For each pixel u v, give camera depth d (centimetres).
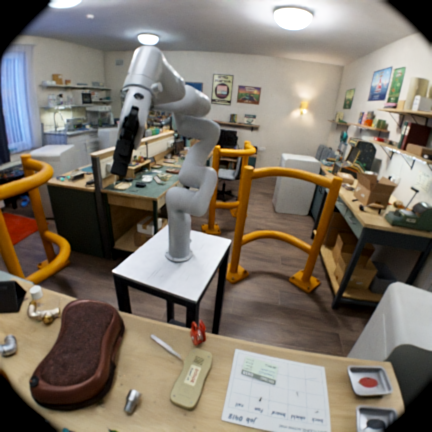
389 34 222.9
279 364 60.2
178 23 299.8
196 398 49.6
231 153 259.3
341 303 204.6
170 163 297.8
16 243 235.3
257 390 53.6
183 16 270.6
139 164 235.3
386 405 49.3
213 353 62.2
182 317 178.4
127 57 508.6
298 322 182.8
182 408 48.7
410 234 155.7
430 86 177.3
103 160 195.3
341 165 280.3
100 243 225.2
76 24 294.3
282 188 354.3
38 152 253.9
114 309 63.0
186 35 359.9
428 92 180.9
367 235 164.3
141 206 199.3
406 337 72.2
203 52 479.8
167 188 213.3
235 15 254.8
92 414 44.3
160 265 96.6
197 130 90.5
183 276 91.9
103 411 45.5
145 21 294.4
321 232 198.4
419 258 166.1
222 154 258.1
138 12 258.7
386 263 223.4
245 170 181.5
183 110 72.3
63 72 412.4
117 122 547.5
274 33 307.0
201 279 91.3
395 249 212.2
